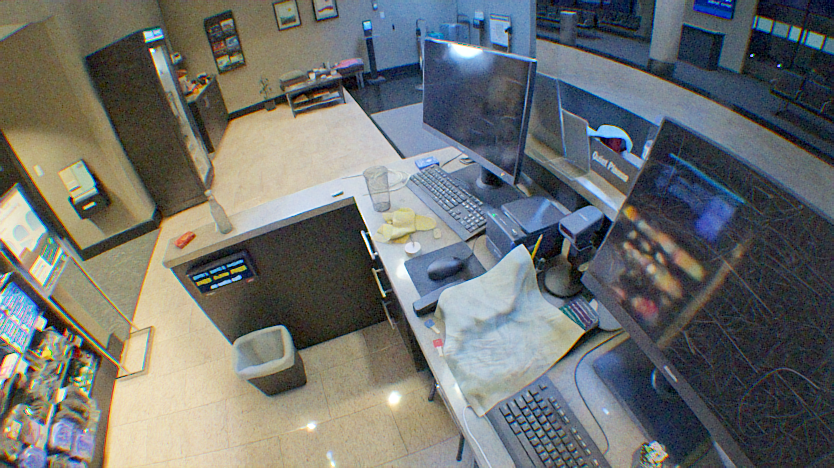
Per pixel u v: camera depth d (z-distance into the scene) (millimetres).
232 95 5262
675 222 469
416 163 1482
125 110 2377
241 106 5453
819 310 253
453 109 1126
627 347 736
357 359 1811
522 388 718
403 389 1655
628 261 560
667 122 463
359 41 5575
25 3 1170
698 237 431
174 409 1571
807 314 268
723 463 470
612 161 904
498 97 915
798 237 284
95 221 2678
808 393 252
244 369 1443
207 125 4025
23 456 763
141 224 2947
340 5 5034
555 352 752
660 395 622
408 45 5942
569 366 739
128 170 2659
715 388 387
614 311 590
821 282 253
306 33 5133
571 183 979
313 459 1389
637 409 615
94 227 2704
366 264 1643
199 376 1750
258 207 1400
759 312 335
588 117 3955
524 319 836
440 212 1212
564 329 780
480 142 1057
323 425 1525
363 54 5757
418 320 896
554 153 1079
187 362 1828
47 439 968
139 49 2136
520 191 1267
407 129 3996
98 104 2196
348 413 1572
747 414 329
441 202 1238
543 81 925
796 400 265
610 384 676
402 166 1512
